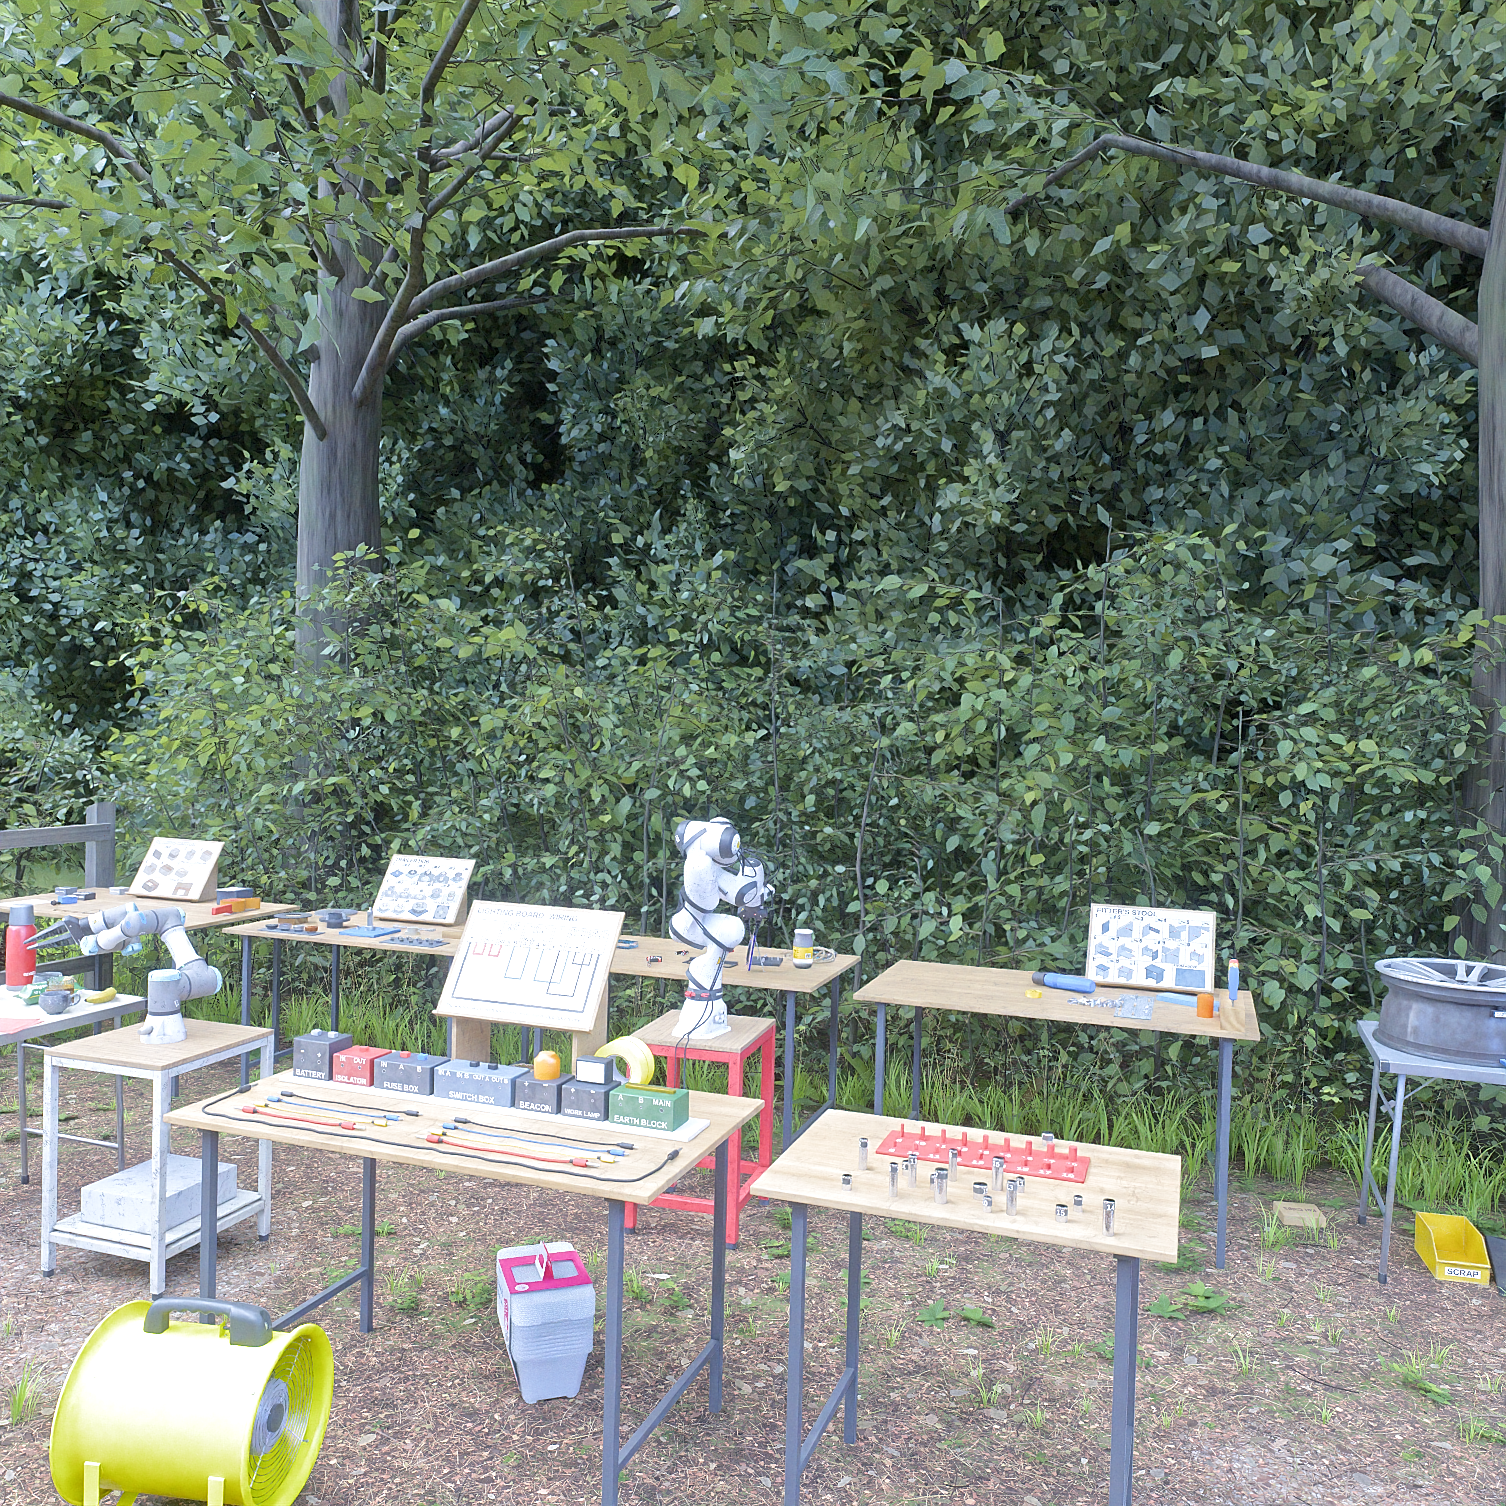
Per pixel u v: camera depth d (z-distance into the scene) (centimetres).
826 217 644.2
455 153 822.1
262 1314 252.4
